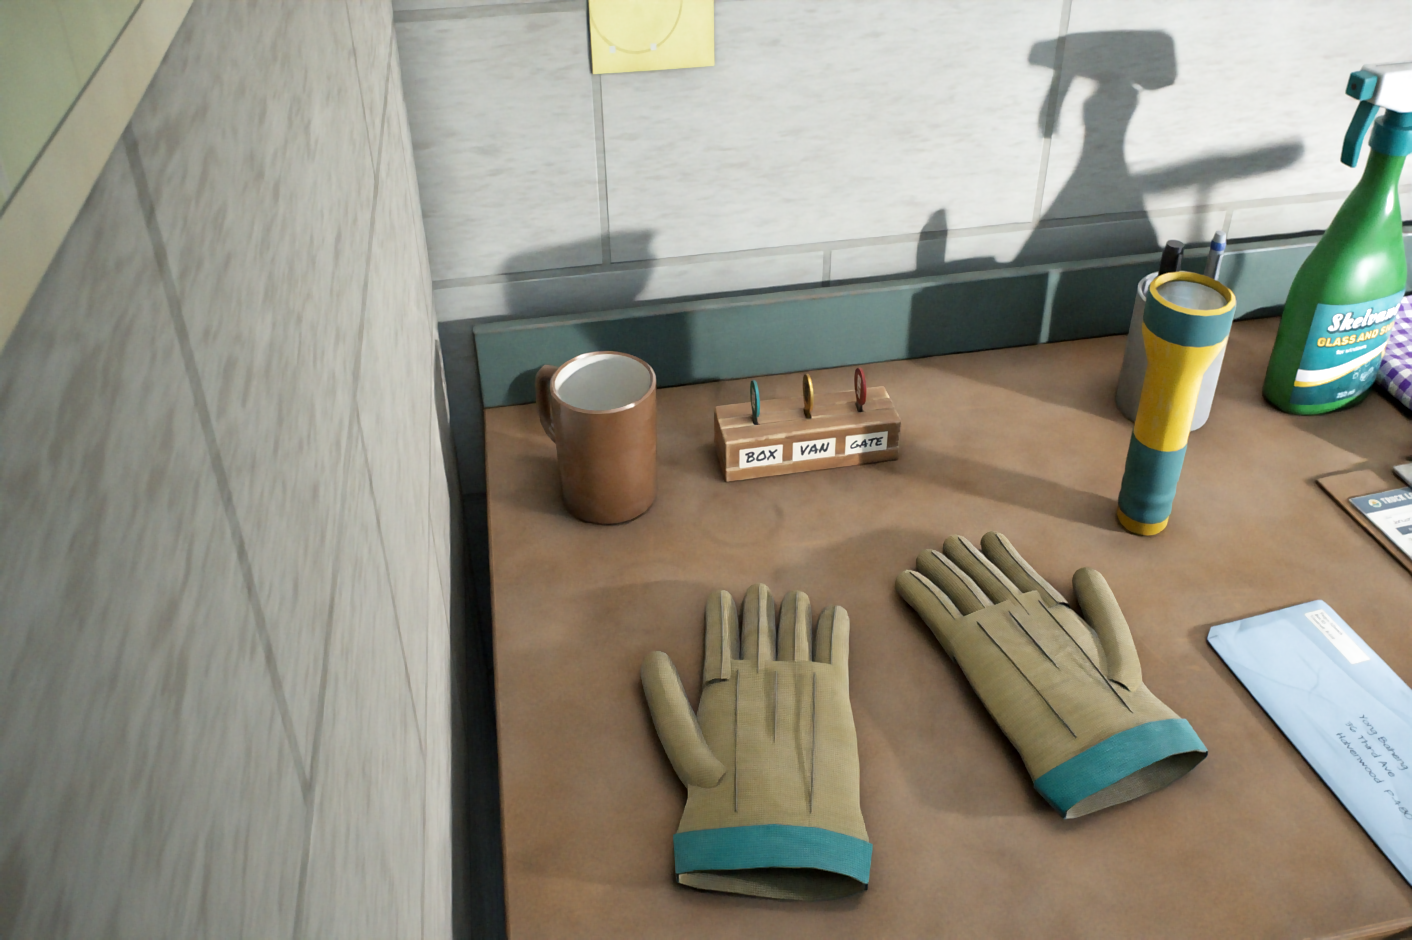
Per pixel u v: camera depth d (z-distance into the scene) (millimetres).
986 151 1055
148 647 217
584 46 938
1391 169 941
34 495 175
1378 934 658
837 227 1064
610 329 1032
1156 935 653
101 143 215
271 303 354
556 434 905
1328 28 1060
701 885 669
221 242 302
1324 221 1167
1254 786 731
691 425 1029
